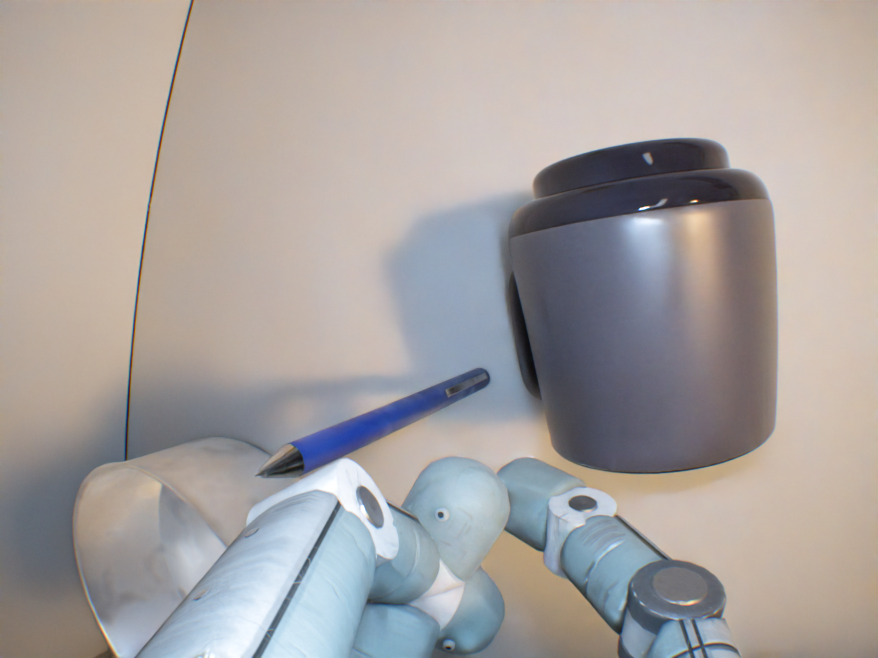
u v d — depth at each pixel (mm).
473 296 255
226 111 317
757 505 204
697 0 195
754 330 140
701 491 215
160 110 340
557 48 225
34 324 306
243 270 320
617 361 146
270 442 324
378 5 263
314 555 60
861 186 175
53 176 288
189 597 53
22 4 232
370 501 83
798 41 178
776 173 190
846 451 185
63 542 364
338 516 71
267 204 307
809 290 189
